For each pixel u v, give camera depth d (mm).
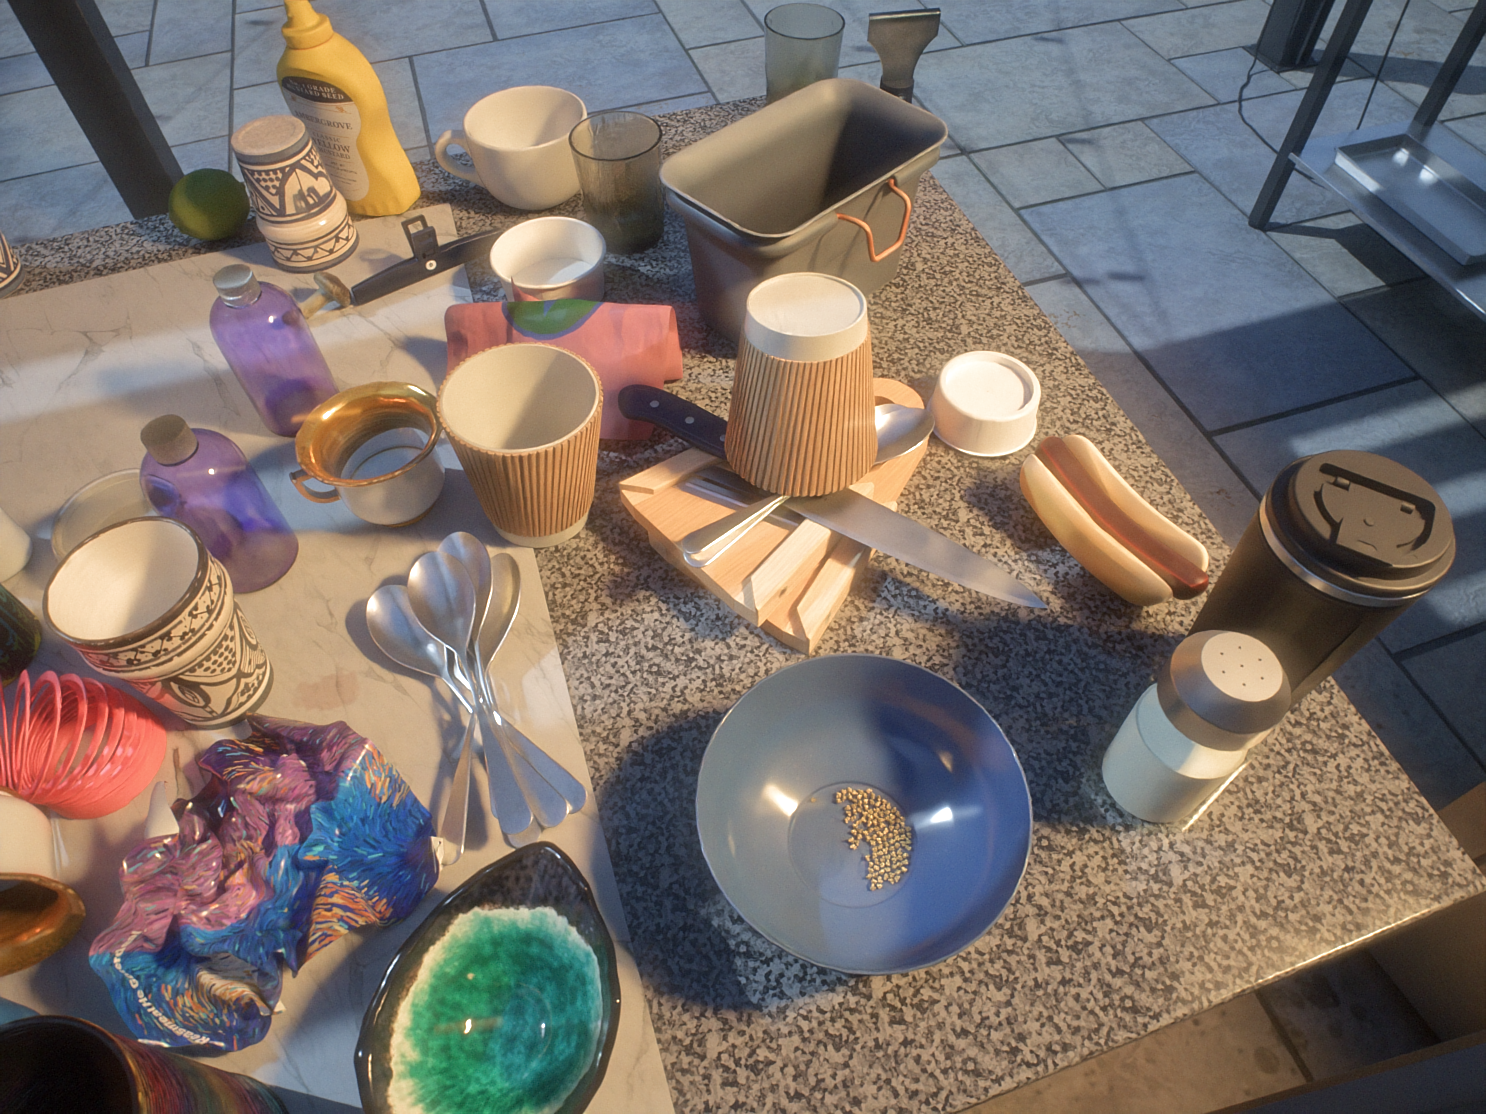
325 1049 472
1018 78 2842
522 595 635
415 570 614
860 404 583
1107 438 713
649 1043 472
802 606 604
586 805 547
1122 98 2765
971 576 589
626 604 633
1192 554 596
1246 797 544
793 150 766
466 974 467
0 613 583
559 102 893
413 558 655
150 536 530
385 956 499
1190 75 2844
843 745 554
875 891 514
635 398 675
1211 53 2924
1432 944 1169
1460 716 1566
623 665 605
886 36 803
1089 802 545
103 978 446
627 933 504
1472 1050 708
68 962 498
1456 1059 728
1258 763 556
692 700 589
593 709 587
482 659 590
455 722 580
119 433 734
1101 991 484
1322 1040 1281
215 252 872
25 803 483
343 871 525
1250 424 1980
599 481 698
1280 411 1995
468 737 553
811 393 561
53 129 2805
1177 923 503
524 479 583
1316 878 515
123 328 810
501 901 461
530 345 621
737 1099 459
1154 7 3117
